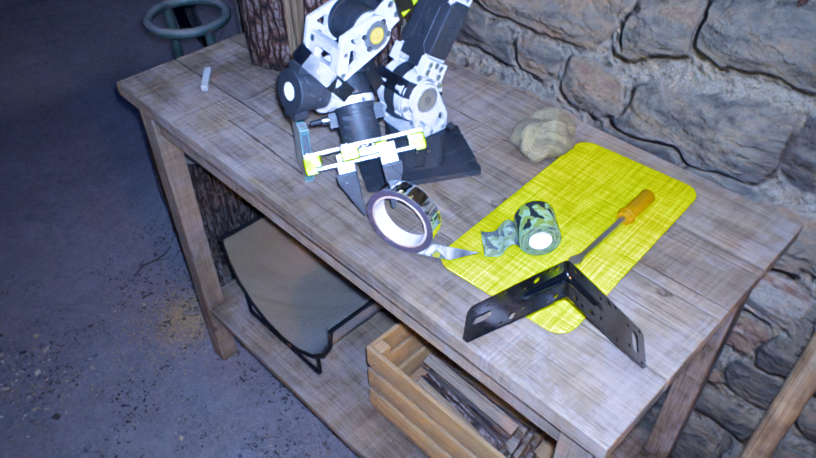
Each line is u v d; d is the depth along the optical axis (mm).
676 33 1008
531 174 1064
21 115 2651
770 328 1148
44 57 2989
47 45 3070
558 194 1024
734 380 1255
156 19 3260
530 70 1249
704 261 923
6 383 1741
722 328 1091
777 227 972
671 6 995
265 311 1599
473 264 916
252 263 1610
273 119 1178
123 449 1605
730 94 1005
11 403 1698
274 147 1118
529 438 1315
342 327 1394
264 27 1248
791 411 957
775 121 971
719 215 992
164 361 1791
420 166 1064
